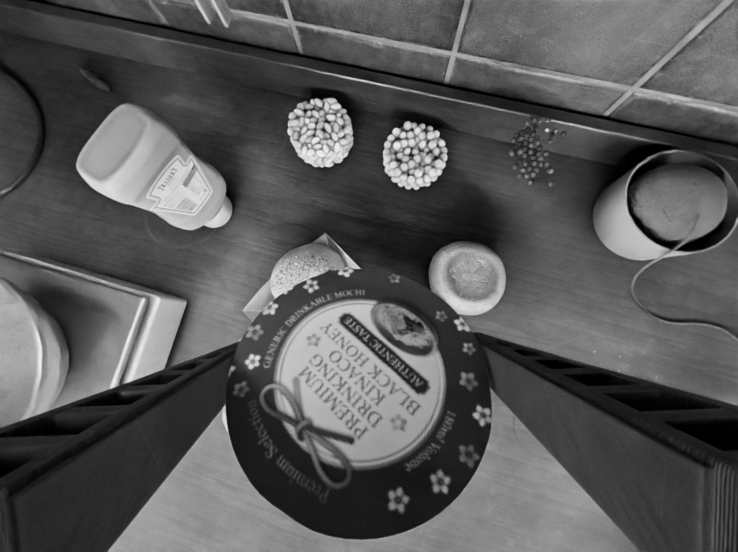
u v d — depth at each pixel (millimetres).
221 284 368
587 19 235
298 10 295
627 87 281
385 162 354
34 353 298
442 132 374
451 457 78
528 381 69
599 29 239
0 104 420
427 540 320
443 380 89
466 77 316
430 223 361
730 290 331
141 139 236
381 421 82
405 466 77
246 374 88
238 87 399
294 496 73
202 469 344
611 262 342
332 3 278
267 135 388
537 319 340
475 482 324
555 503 317
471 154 368
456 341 95
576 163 359
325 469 76
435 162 338
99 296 304
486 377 90
